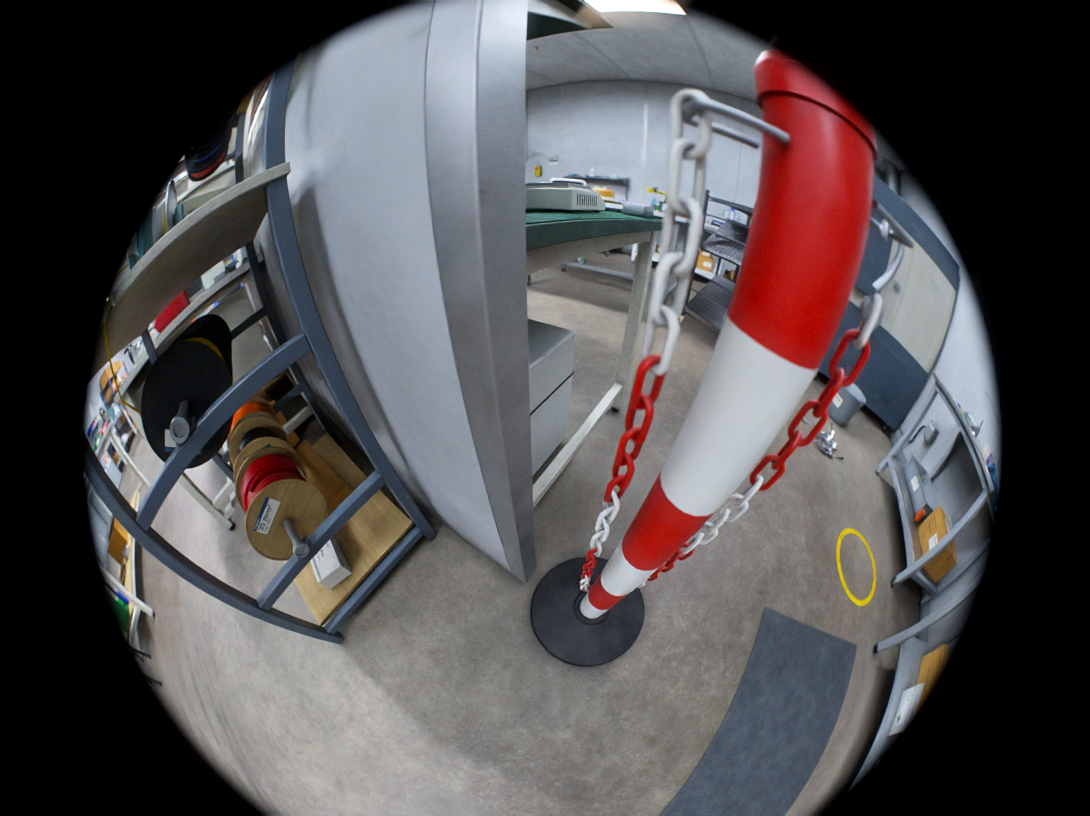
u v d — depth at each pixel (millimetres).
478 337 212
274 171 105
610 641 578
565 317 1791
